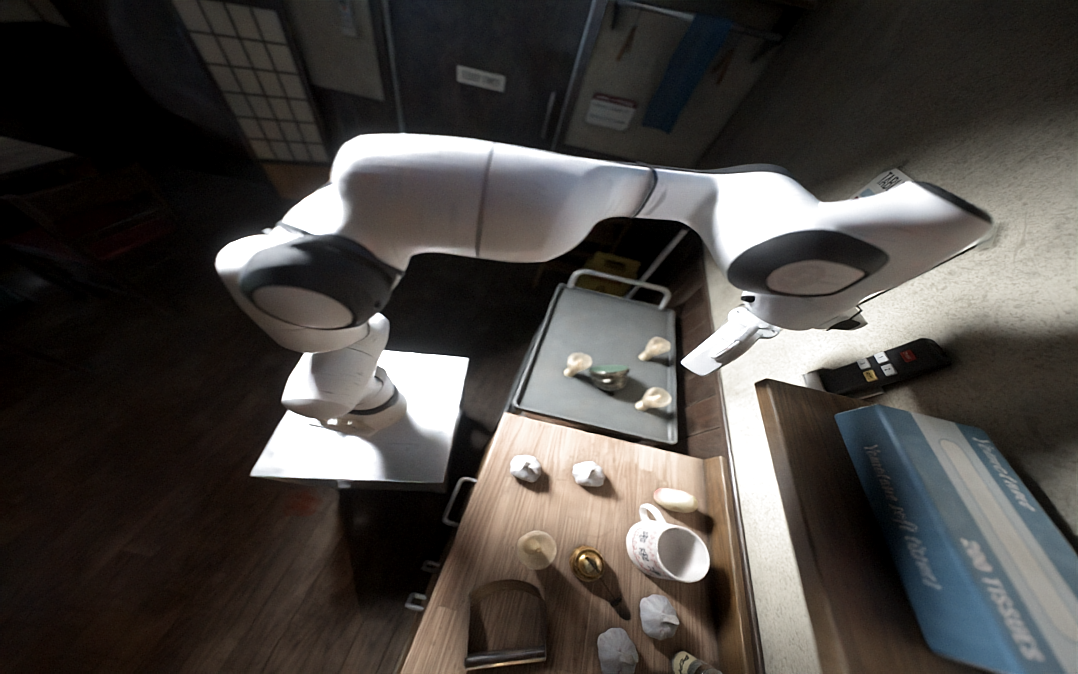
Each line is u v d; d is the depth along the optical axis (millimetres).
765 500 558
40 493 1100
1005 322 365
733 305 887
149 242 1432
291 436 751
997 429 338
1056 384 314
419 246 263
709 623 529
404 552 1148
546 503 611
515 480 630
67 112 2003
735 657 477
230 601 1000
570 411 815
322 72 1730
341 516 1189
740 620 494
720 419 739
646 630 492
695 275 1195
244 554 1078
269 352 1587
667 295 1105
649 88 1499
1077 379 304
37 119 1910
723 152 1441
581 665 473
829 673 219
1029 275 362
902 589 250
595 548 574
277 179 2165
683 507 591
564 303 1085
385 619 1027
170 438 1271
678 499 593
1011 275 376
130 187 1244
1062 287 336
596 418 814
